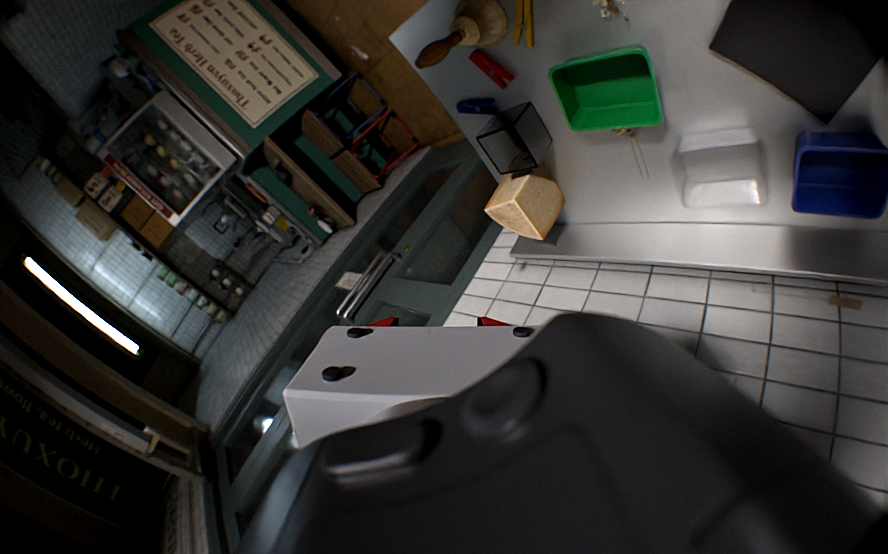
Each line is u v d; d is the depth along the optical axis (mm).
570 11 270
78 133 1589
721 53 196
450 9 344
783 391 223
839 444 142
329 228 1867
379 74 1543
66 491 754
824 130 166
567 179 512
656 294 422
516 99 431
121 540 957
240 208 2415
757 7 132
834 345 193
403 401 76
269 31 1243
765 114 213
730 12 156
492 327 115
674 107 292
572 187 520
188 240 2421
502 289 661
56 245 1618
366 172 1728
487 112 471
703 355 322
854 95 112
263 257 2893
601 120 349
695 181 352
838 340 191
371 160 2050
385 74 1524
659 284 428
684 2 184
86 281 1798
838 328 196
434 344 103
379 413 74
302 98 1440
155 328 2288
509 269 686
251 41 1202
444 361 93
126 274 2083
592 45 293
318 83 1476
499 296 653
